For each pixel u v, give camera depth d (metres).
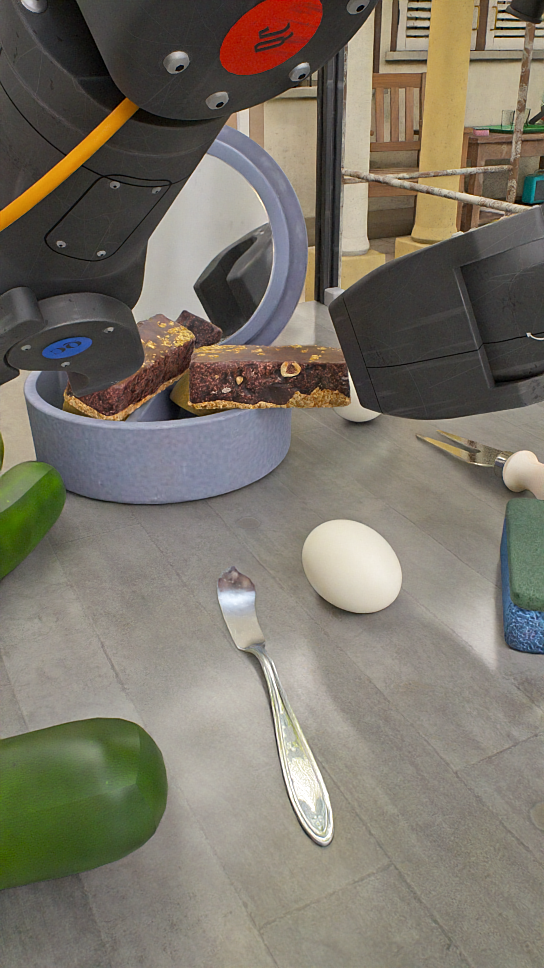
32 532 0.438
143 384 0.507
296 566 0.446
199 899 0.271
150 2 0.149
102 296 0.283
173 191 0.235
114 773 0.252
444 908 0.267
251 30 0.164
